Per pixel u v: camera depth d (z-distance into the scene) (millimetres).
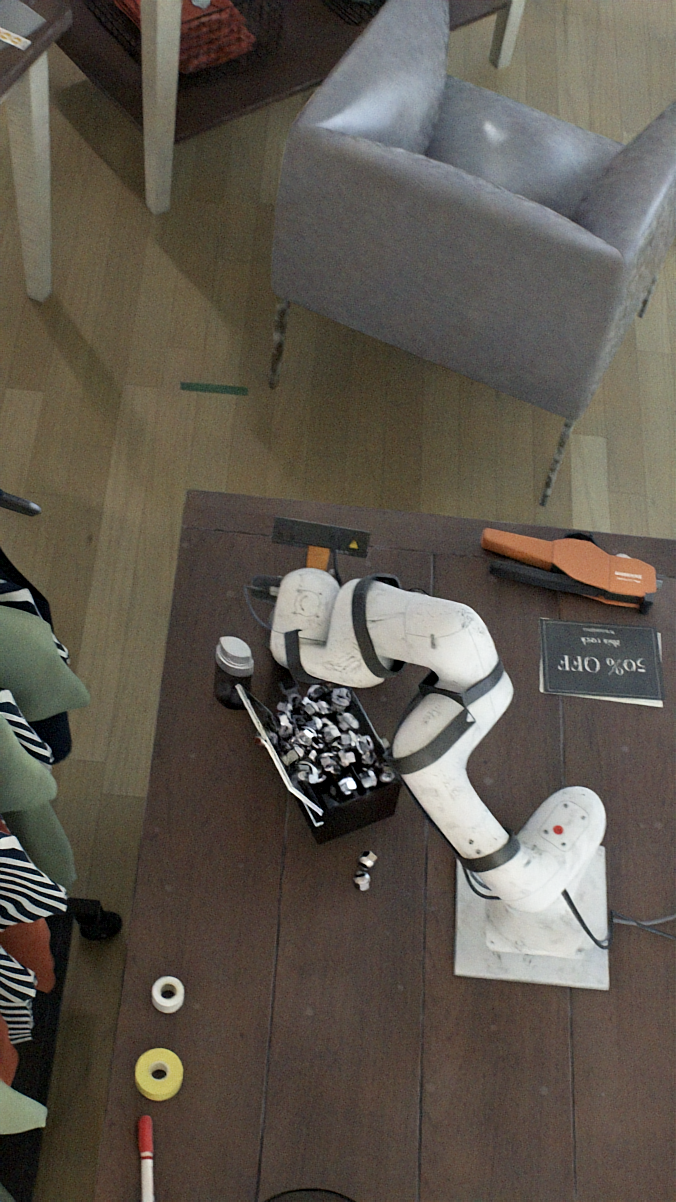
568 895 2020
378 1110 2046
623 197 3167
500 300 3214
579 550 2521
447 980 2150
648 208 3131
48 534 3453
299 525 2135
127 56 4014
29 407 3635
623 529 3626
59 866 2508
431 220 3150
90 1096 2818
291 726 2170
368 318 3414
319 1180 1991
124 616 3361
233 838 2229
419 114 3367
